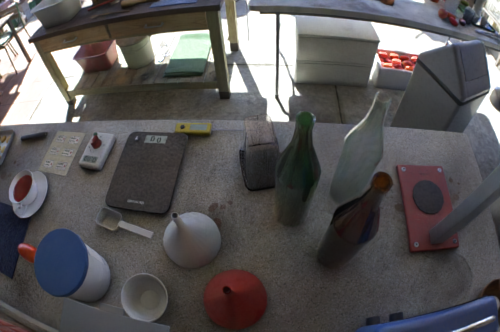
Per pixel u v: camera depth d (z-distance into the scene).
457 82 1.140
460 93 1.146
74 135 0.771
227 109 2.020
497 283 0.438
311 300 0.510
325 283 0.527
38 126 0.811
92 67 2.075
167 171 0.666
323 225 0.596
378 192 0.631
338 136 0.724
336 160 0.684
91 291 0.469
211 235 0.559
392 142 0.707
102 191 0.662
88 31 1.570
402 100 1.616
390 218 0.593
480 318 0.313
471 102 1.214
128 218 0.621
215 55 1.756
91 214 0.627
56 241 0.460
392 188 0.634
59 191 0.665
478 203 0.381
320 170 0.671
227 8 2.054
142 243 0.587
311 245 0.573
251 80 2.179
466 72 1.114
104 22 1.506
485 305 0.324
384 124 1.896
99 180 0.680
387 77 1.997
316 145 0.711
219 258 0.567
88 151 0.704
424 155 0.680
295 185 0.653
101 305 0.255
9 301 0.480
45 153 0.741
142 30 1.593
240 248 0.577
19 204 0.631
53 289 0.405
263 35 2.532
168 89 2.034
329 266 0.546
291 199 0.634
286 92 2.091
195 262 0.540
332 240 0.576
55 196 0.656
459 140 0.702
